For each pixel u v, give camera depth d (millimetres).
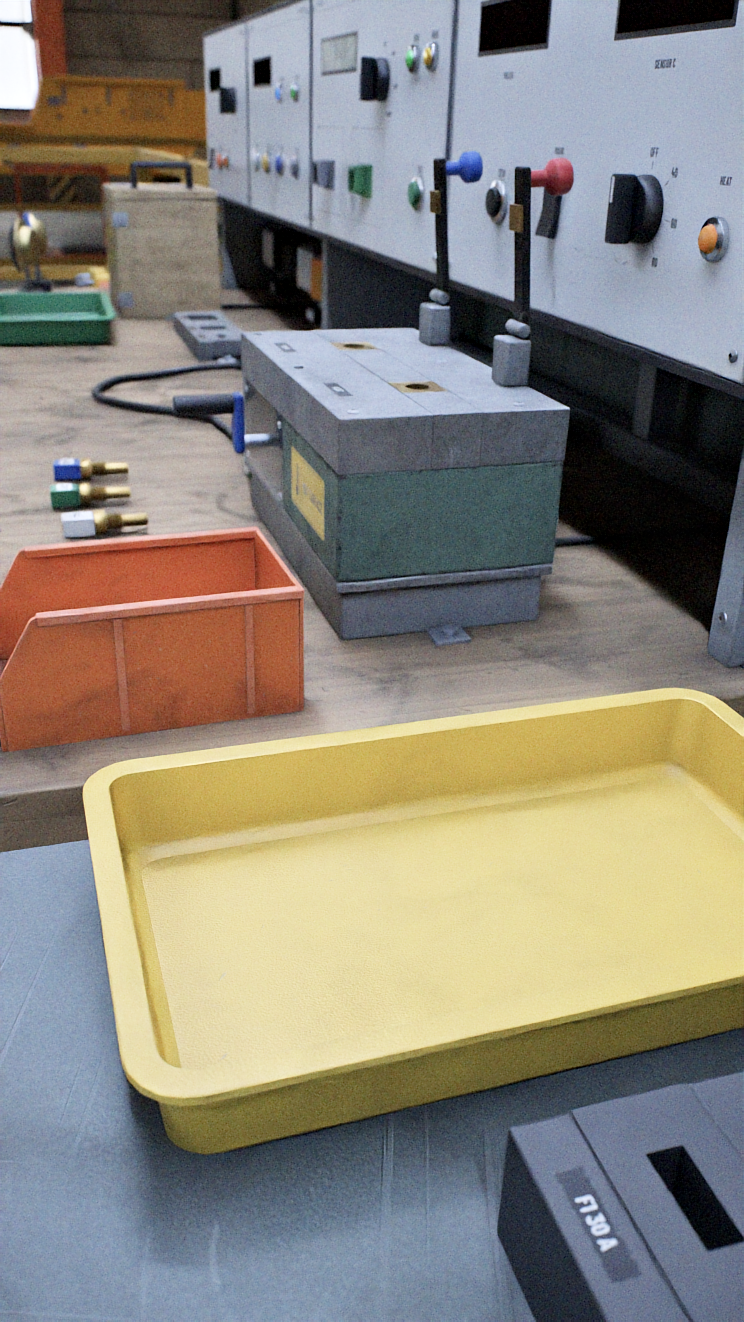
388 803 524
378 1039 342
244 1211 336
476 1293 314
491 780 538
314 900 466
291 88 1419
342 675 667
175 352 1580
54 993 418
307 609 756
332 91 1278
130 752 579
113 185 1850
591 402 1224
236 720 613
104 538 873
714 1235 296
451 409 668
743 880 487
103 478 1018
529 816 528
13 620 652
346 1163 353
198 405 829
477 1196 343
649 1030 387
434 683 660
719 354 622
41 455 1082
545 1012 354
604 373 1251
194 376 1435
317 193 1386
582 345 1294
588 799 543
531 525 709
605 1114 316
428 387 728
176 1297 311
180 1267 319
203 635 584
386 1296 313
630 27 671
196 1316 306
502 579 726
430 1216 337
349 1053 336
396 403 679
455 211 966
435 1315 308
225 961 431
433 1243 328
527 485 695
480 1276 319
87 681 573
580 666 687
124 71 16447
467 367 787
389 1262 322
